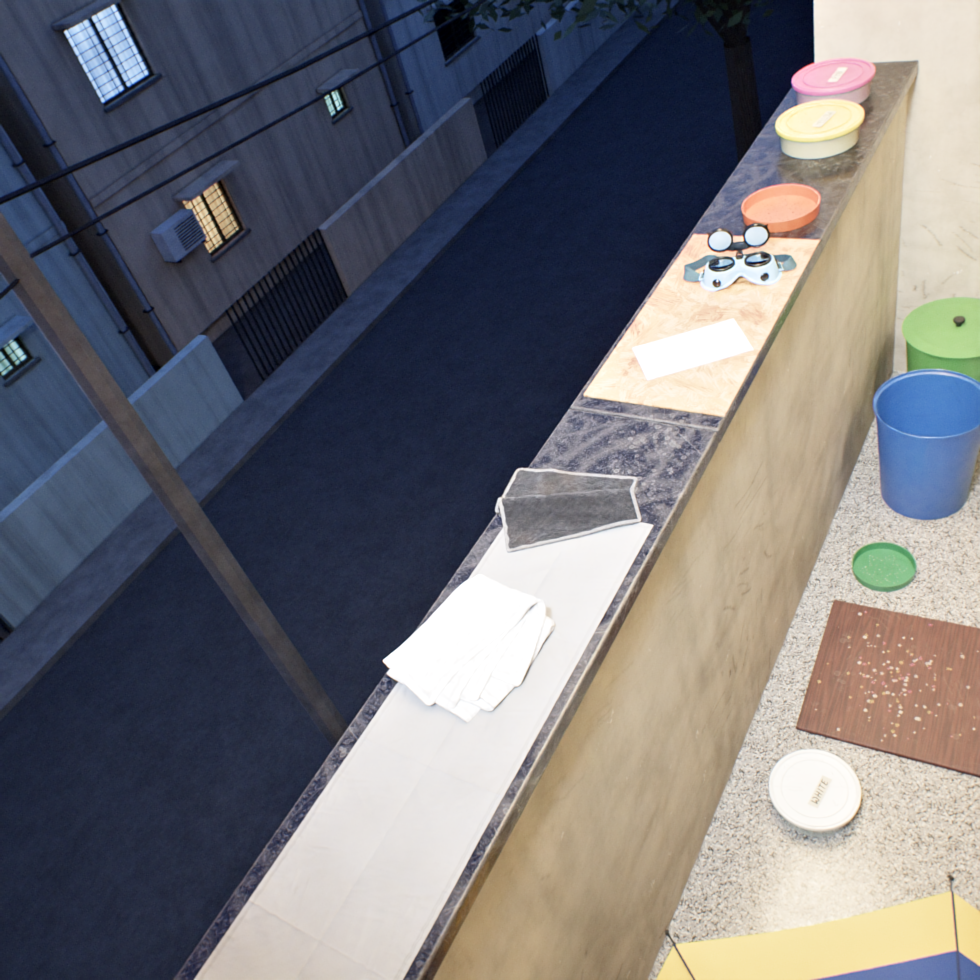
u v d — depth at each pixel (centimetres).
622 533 127.4
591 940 138.8
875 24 208.1
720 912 174.8
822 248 168.6
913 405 229.7
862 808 182.1
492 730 109.9
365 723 115.3
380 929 96.0
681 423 140.8
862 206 197.7
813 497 210.9
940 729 188.4
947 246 235.9
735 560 166.2
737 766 194.7
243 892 102.9
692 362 150.1
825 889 173.1
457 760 108.1
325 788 109.8
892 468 222.1
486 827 101.3
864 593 217.6
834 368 204.3
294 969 95.2
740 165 194.0
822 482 216.1
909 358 237.0
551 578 124.7
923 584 215.4
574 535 128.8
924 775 183.7
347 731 115.1
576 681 112.0
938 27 202.5
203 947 99.4
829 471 220.4
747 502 165.6
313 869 102.7
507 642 115.7
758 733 198.9
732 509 158.6
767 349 151.3
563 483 137.0
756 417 160.4
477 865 98.4
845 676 202.1
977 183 221.5
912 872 171.5
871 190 202.1
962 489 221.9
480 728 110.5
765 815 185.8
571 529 129.7
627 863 146.5
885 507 234.4
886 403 226.4
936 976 108.9
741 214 179.8
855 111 188.2
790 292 157.3
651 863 157.5
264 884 102.9
